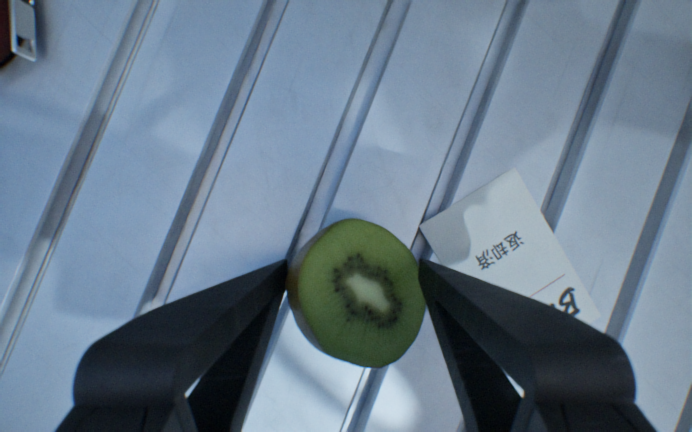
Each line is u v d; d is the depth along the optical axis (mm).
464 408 104
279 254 166
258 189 165
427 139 171
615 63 180
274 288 128
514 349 74
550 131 176
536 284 175
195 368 75
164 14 163
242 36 165
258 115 166
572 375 68
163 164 162
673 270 181
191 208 175
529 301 93
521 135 175
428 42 172
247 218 165
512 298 96
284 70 166
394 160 170
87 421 65
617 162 179
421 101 171
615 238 178
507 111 174
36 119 158
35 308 158
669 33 181
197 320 84
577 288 176
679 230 181
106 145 161
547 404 68
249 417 165
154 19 162
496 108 174
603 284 178
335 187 169
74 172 166
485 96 181
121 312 161
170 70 163
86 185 160
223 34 164
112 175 161
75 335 159
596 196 178
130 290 161
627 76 179
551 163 176
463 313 101
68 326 159
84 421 66
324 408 167
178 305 92
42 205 158
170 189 163
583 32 177
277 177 166
